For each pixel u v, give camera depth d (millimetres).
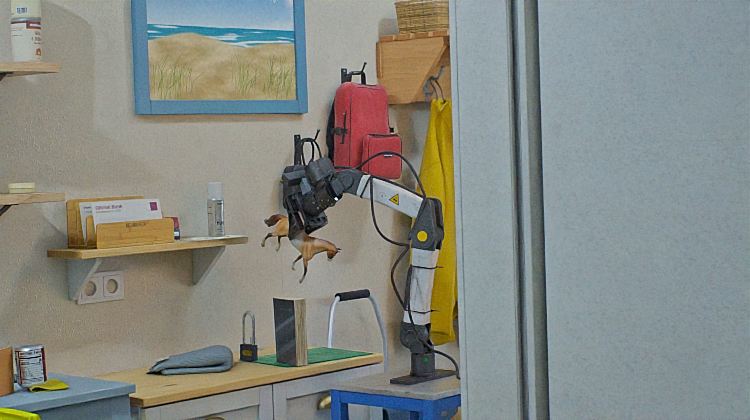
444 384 3771
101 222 3786
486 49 2502
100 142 3914
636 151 2317
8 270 3707
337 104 4487
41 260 3779
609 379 2373
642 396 2333
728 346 2227
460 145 2551
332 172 3898
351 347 4629
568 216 2410
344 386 3817
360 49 4653
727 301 2224
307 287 4485
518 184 2489
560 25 2400
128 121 3982
